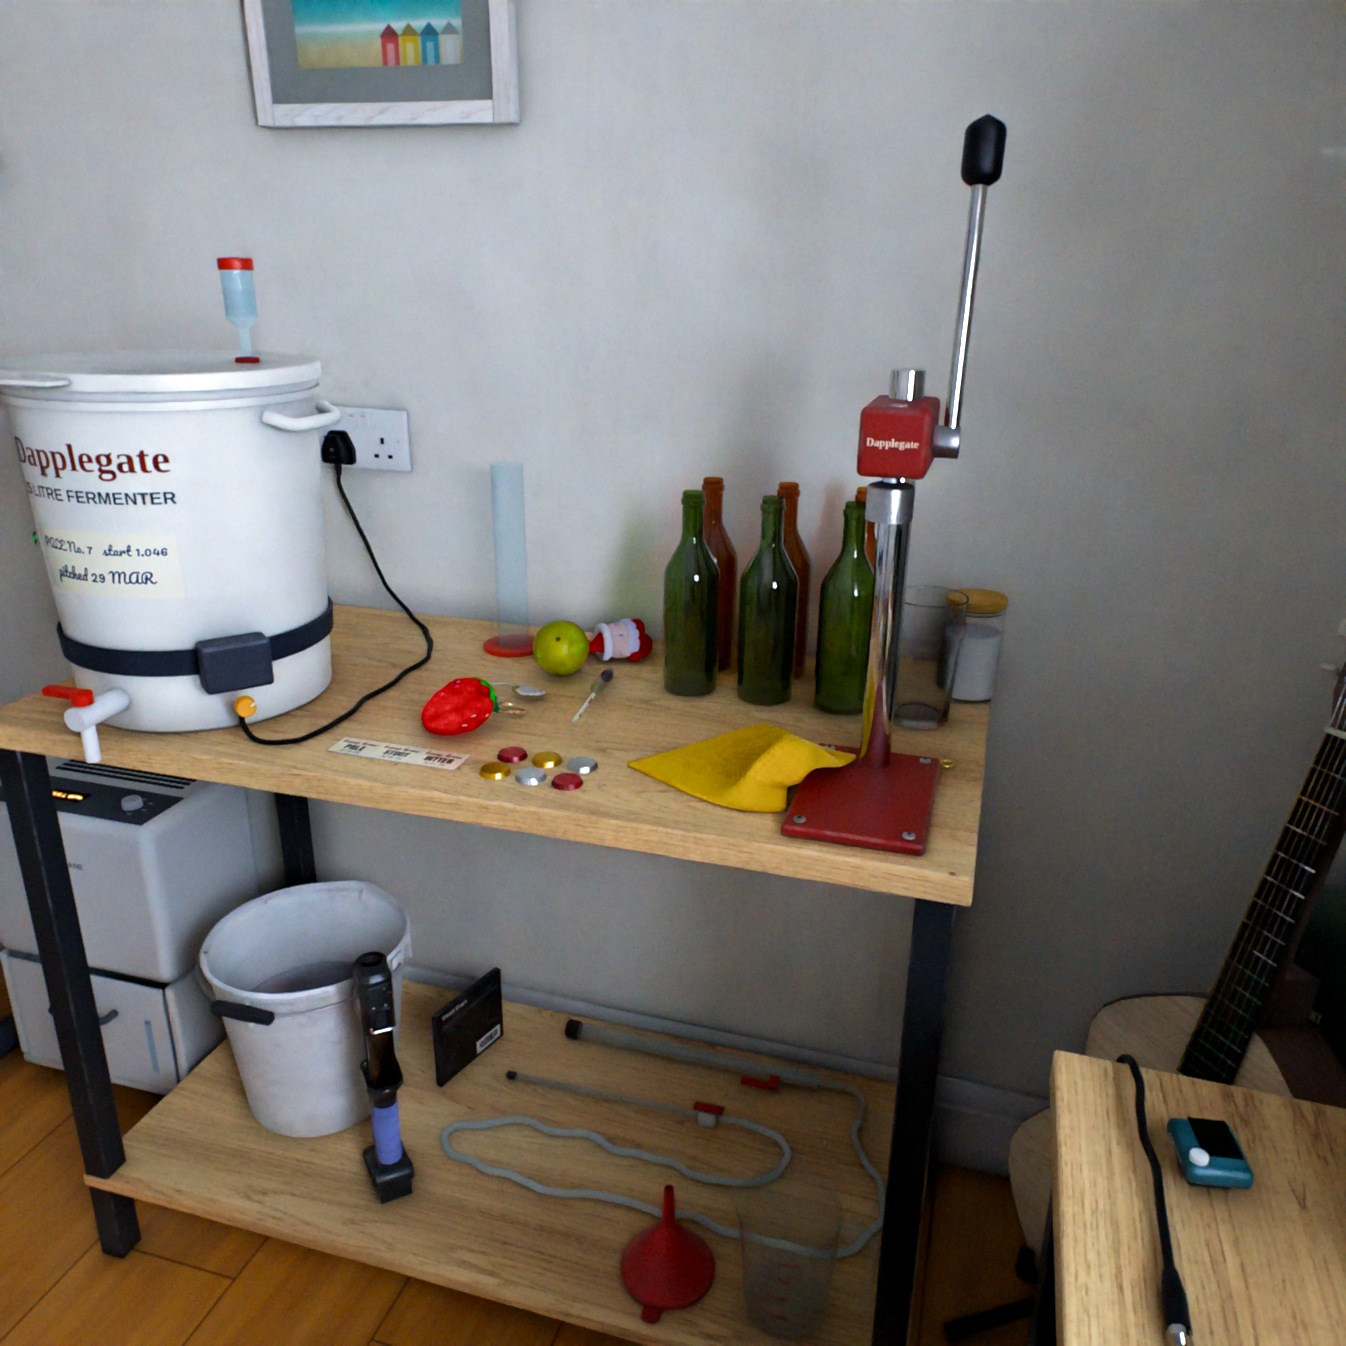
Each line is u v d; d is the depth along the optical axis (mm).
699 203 1361
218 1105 1615
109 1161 1486
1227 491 1296
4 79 1583
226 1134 1562
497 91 1364
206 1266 1526
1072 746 1451
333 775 1130
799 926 1667
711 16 1289
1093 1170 729
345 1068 1523
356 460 1609
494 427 1540
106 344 1681
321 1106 1534
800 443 1423
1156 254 1237
